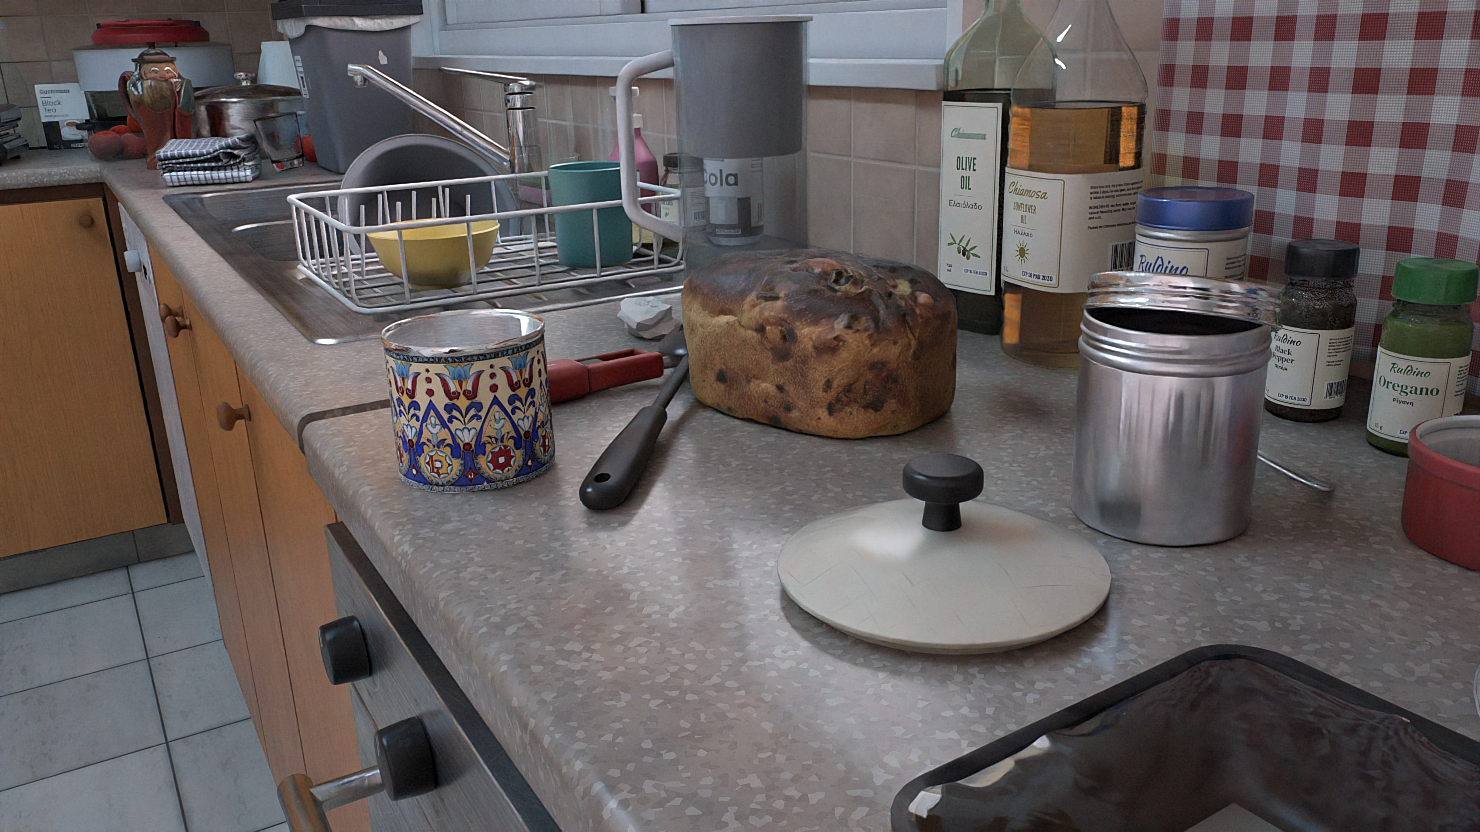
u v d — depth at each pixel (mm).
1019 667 438
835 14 1280
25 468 2516
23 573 2621
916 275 702
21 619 2494
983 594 455
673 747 395
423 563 541
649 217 1012
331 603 907
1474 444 553
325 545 878
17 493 2521
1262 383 522
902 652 451
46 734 2072
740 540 554
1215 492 523
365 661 706
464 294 1053
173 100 2267
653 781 378
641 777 380
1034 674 433
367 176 1572
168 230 1538
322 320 1004
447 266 1039
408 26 2083
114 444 2595
